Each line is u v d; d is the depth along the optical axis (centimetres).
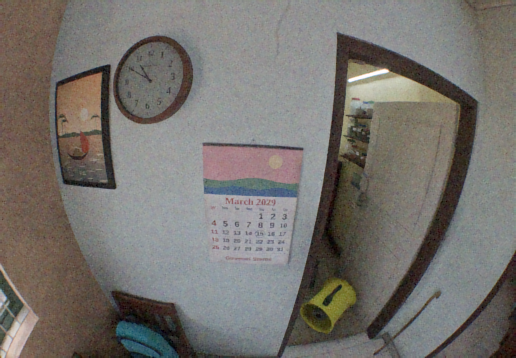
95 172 52.0
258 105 51.7
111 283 72.7
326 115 53.7
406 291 97.5
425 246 91.9
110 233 62.2
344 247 194.1
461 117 66.5
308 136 55.5
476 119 57.7
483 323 71.5
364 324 130.3
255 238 64.9
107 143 49.6
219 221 62.0
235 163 56.2
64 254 52.4
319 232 68.8
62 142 46.6
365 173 165.3
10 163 24.4
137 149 52.8
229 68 47.7
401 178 118.1
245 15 42.5
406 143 112.4
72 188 54.6
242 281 72.8
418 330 82.2
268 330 89.0
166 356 60.5
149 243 64.4
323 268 220.6
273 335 91.8
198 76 47.7
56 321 31.7
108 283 72.8
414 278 93.7
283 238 65.7
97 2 31.6
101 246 64.3
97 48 39.4
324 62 48.5
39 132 39.1
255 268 70.6
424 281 91.3
